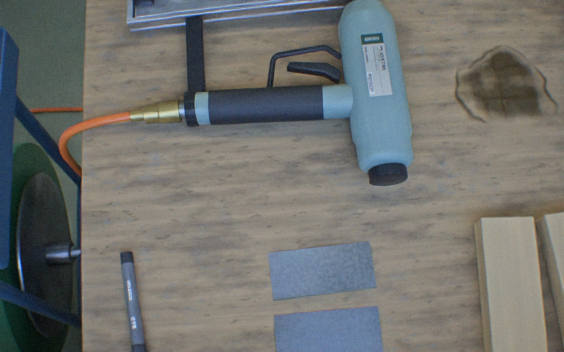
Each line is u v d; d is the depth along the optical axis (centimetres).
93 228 72.0
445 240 71.5
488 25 79.8
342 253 70.9
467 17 80.1
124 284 69.0
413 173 73.9
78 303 114.4
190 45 76.1
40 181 116.4
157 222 72.2
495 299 66.5
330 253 70.9
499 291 66.8
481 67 77.9
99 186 73.5
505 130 75.5
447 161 74.3
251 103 71.8
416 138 75.2
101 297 69.7
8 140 77.9
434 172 73.9
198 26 76.8
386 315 69.1
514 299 66.5
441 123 75.7
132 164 74.2
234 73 77.7
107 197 73.1
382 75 70.2
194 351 68.0
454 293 69.8
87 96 76.8
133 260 70.2
